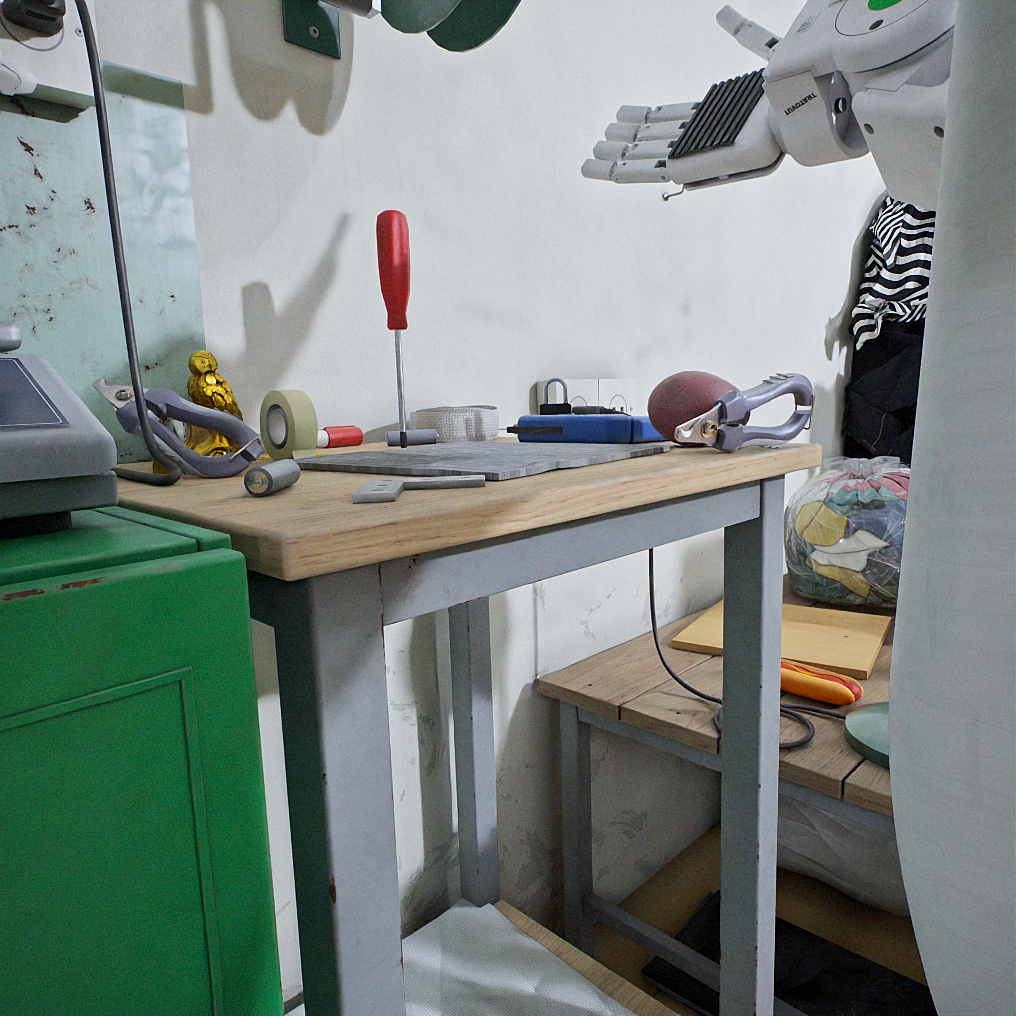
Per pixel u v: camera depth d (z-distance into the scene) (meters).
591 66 0.999
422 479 0.382
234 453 0.470
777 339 1.442
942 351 0.065
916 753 0.070
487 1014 0.731
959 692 0.065
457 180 0.852
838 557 1.223
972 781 0.065
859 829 1.126
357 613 0.308
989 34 0.058
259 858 0.263
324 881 0.313
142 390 0.480
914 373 1.560
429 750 0.891
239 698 0.252
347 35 0.739
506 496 0.339
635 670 1.008
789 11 1.372
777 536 0.579
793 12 1.383
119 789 0.227
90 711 0.220
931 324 0.067
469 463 0.440
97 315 0.601
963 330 0.062
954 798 0.066
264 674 0.731
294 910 0.776
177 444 0.470
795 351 1.501
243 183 0.677
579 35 0.977
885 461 1.610
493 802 0.879
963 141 0.062
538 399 0.972
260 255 0.694
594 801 1.137
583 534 0.414
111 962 0.230
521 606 0.986
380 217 0.627
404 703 0.858
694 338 1.232
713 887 1.238
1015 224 0.057
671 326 1.182
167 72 0.624
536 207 0.946
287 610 0.307
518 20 0.899
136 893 0.233
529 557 0.384
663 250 1.150
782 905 1.190
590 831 1.017
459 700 0.855
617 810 1.183
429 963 0.795
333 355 0.757
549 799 1.059
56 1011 0.220
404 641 0.851
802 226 1.479
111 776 0.225
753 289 1.359
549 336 0.982
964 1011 0.068
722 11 0.598
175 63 0.628
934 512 0.066
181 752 0.240
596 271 1.040
